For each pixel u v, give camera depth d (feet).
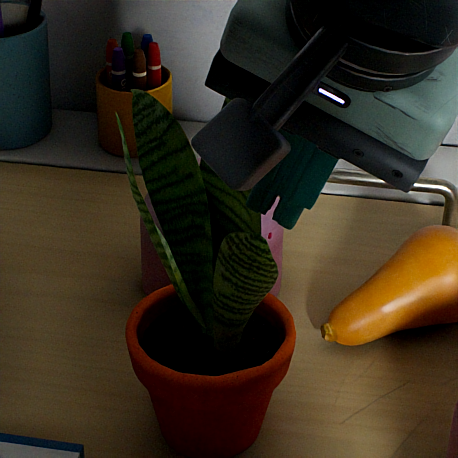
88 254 2.974
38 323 2.743
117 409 2.506
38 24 3.384
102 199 3.186
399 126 1.527
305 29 1.468
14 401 2.521
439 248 2.639
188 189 2.291
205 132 1.341
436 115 1.497
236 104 1.333
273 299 2.393
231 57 1.568
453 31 1.367
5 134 3.358
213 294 2.232
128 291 2.849
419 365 2.635
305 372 2.612
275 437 2.442
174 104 3.580
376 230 3.078
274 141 1.326
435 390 2.566
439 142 1.532
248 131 1.330
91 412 2.497
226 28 1.544
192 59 3.488
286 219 1.843
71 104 3.641
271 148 1.326
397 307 2.633
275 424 2.474
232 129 1.334
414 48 1.414
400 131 1.533
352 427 2.469
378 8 1.365
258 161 1.329
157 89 3.271
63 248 2.994
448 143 3.492
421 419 2.490
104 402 2.523
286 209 1.825
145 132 2.324
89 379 2.584
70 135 3.471
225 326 2.265
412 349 2.681
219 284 2.183
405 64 1.426
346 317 2.632
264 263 2.043
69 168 3.319
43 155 3.375
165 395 2.242
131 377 2.591
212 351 2.317
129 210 3.143
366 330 2.632
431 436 2.448
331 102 1.546
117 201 3.178
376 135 1.559
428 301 2.634
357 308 2.634
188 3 3.393
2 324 2.738
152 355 2.306
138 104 2.330
